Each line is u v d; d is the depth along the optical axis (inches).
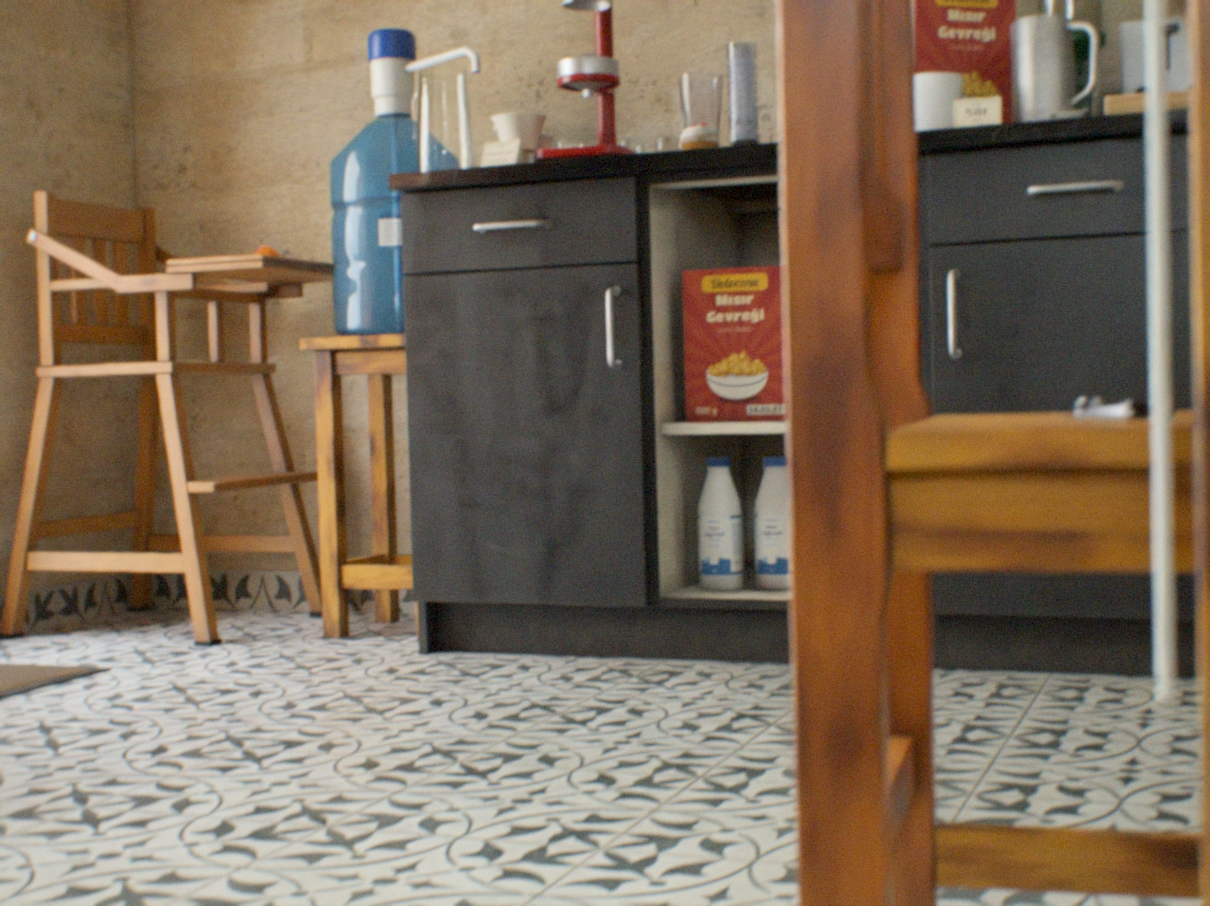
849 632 37.45
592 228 113.22
